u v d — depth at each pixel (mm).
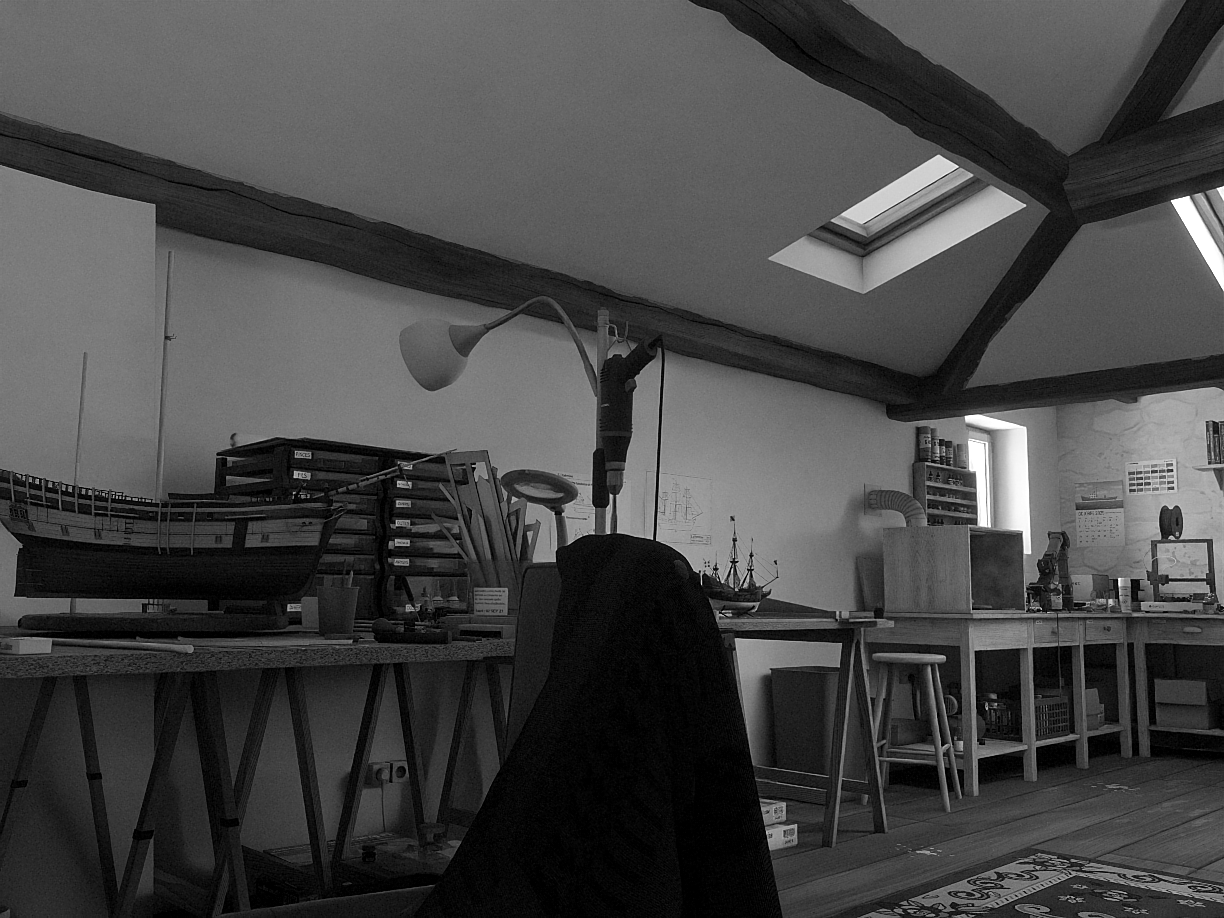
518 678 1575
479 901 1145
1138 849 3807
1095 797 4814
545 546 3985
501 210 3409
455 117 2939
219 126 2800
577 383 4166
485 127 3003
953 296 4688
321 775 3284
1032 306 4664
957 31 2992
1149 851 3779
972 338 4999
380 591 2853
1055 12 3023
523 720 1540
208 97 2692
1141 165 3539
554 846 1145
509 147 3109
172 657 1405
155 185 2854
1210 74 3361
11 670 1272
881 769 4870
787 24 2673
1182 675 6527
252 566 1957
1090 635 5815
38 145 2659
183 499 2028
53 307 2627
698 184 3476
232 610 2860
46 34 2410
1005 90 3295
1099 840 3944
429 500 3053
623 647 1247
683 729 1251
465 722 3568
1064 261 4342
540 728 1232
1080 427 7106
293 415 3316
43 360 2582
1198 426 6595
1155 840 3958
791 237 3922
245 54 2577
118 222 2791
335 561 3091
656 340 1912
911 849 3765
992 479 6977
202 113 2742
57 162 2687
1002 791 4936
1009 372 5175
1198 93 3437
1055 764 5774
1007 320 4801
